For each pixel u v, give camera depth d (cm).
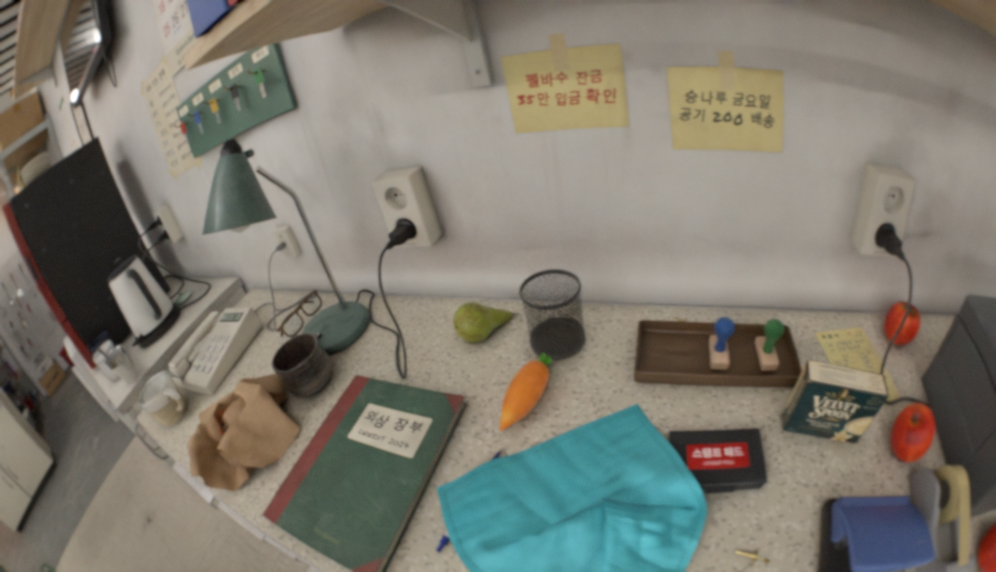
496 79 44.7
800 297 48.5
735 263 49.6
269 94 53.0
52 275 55.9
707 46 34.0
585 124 45.1
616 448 40.4
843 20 24.2
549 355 52.7
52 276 55.9
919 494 20.1
